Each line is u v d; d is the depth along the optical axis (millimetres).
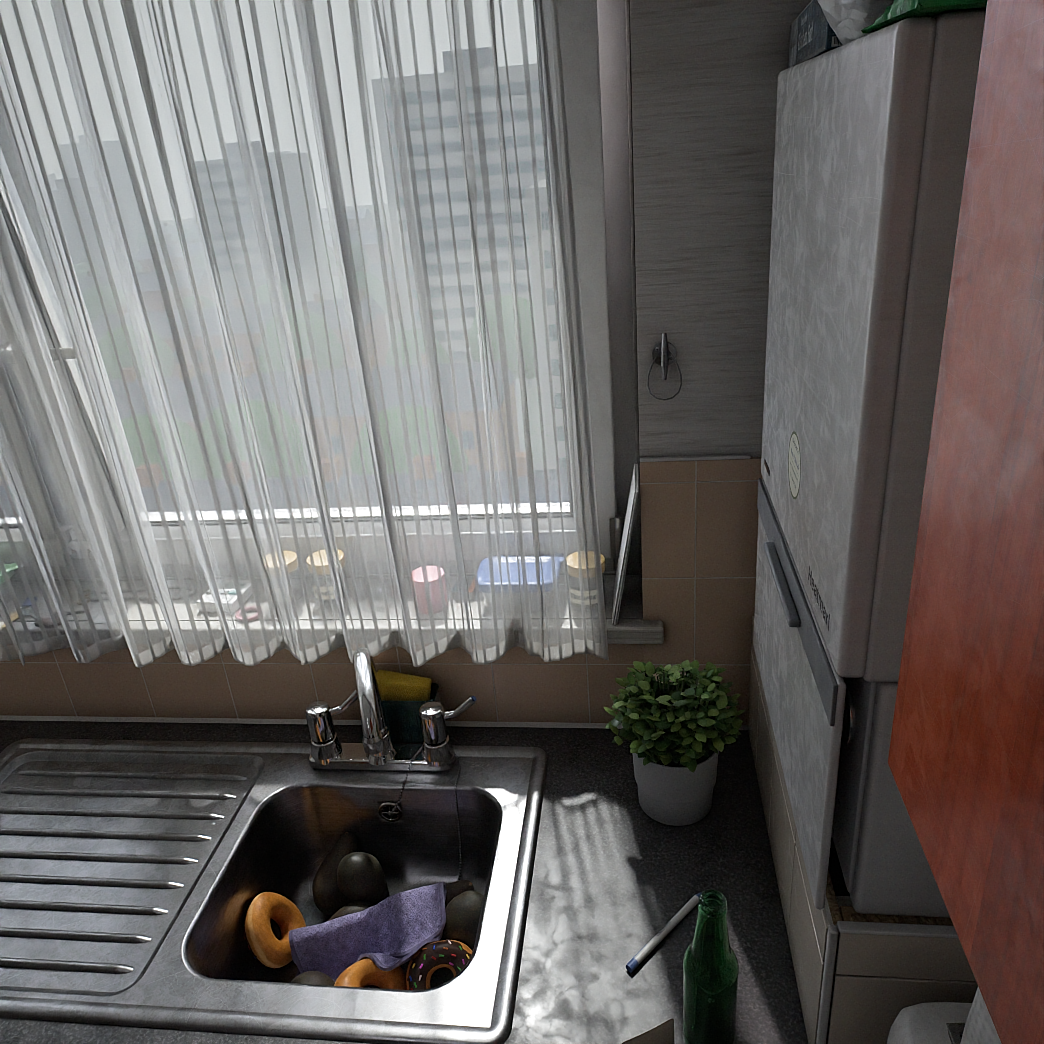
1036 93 351
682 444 1141
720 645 1259
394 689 1305
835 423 637
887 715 658
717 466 1140
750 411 1111
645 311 1072
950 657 463
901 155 494
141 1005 955
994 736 407
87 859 1177
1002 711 397
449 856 1288
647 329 1081
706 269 1041
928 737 502
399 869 1303
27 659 1431
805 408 751
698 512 1172
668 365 1098
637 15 936
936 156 491
